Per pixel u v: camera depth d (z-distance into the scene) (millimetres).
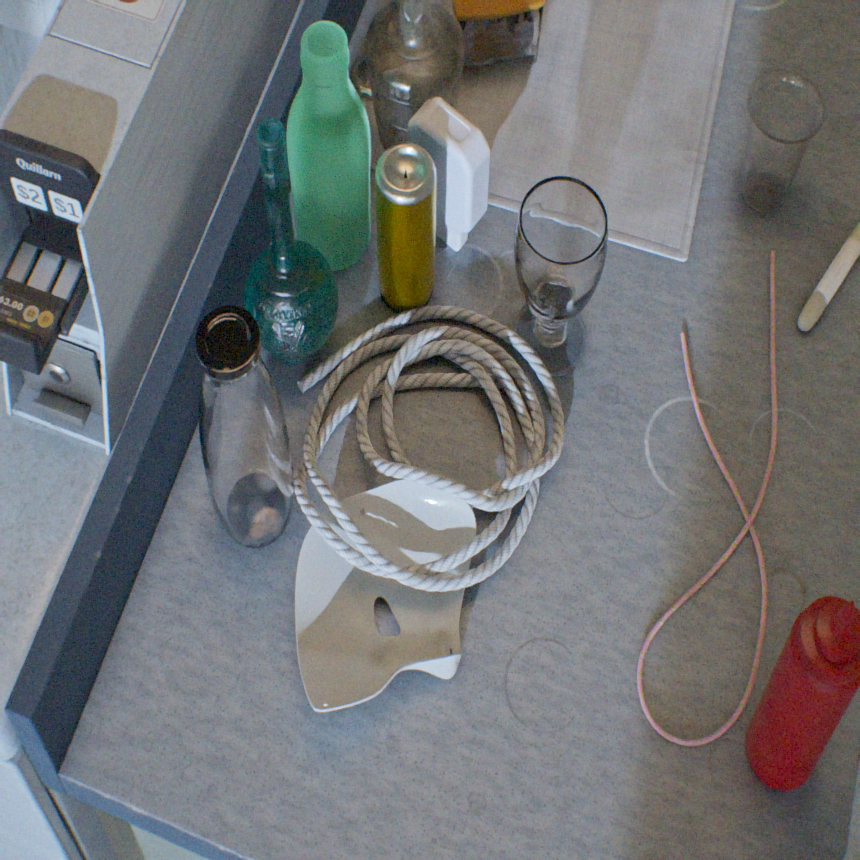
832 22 1393
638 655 1092
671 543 1136
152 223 1137
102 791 1042
